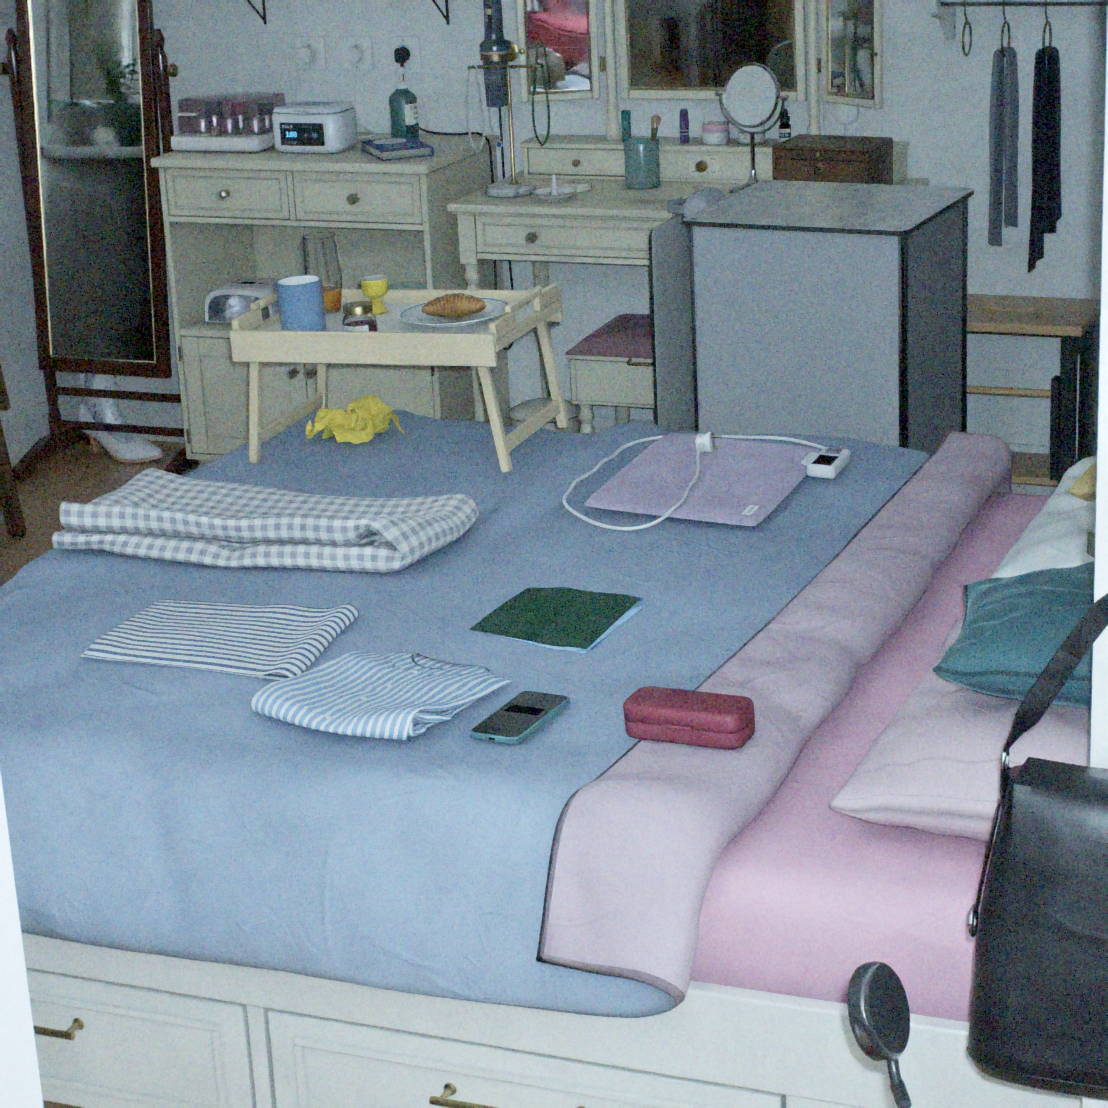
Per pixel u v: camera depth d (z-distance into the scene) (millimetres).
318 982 3193
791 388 4804
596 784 2985
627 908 2912
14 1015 1581
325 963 3094
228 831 3148
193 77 6368
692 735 3098
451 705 3273
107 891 3195
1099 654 2375
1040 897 2348
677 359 5036
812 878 2948
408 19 6093
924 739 3004
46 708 3381
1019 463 5666
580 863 2942
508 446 4290
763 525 4014
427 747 3225
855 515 4051
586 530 3986
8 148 6401
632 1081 3061
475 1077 3151
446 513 3963
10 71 6261
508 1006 3092
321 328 4397
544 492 4155
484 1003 3104
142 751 3264
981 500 4094
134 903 3187
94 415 6572
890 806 2952
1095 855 2318
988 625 3027
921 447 4849
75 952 3333
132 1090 3377
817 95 5680
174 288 6085
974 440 4312
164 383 6693
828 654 3396
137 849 3195
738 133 5737
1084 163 5581
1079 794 2327
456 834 3029
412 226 5788
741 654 3419
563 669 3460
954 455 4268
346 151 5942
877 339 4695
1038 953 2371
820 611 3532
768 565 3798
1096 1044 2369
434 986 3049
